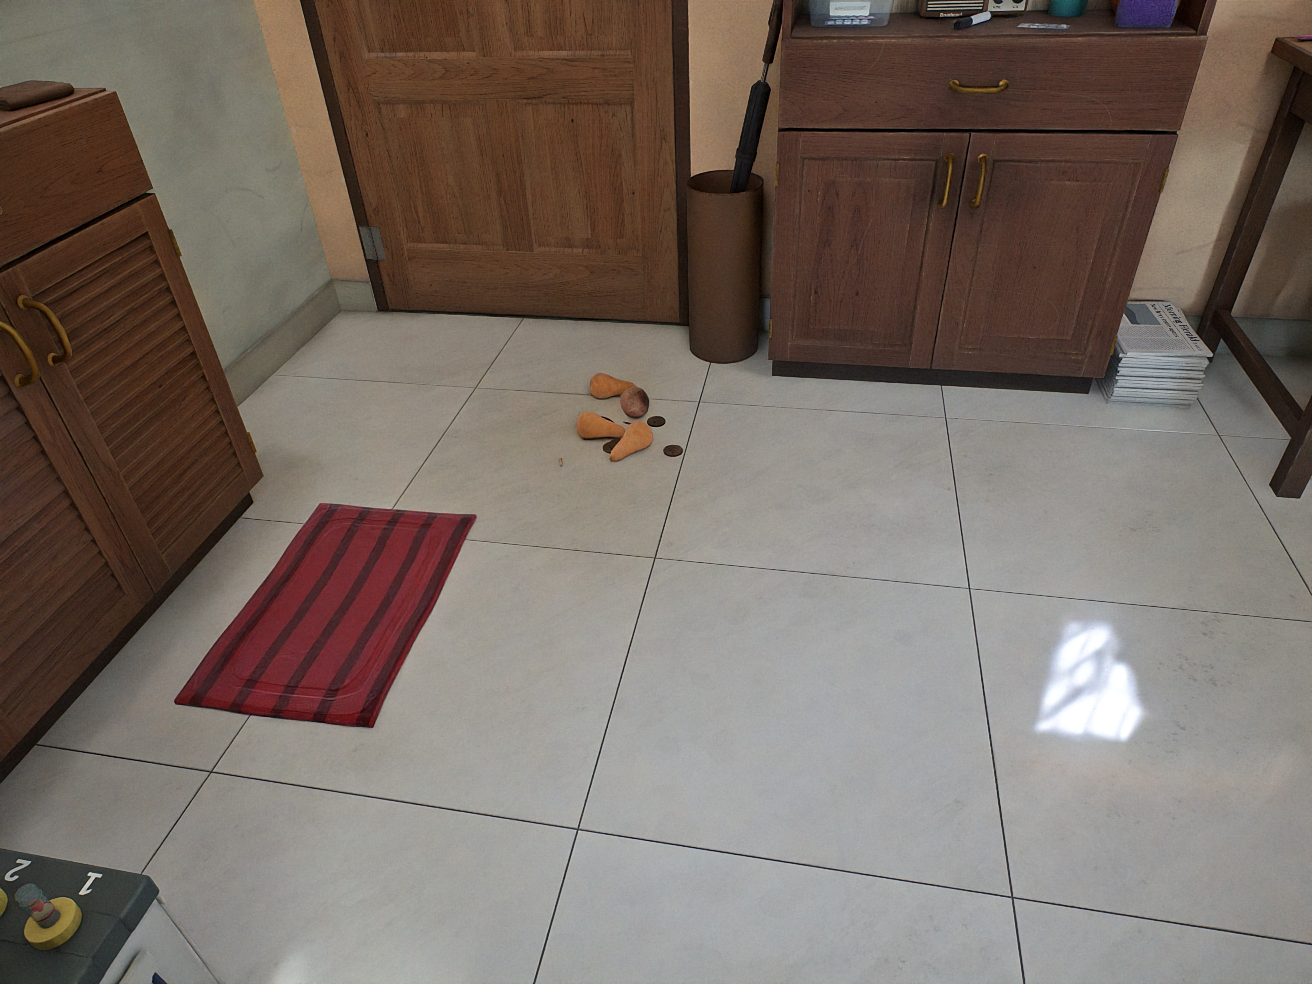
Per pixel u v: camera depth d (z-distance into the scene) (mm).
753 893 1177
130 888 813
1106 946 1102
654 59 2131
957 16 1865
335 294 2694
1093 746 1339
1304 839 1204
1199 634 1511
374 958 1130
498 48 2186
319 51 2276
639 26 2094
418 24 2193
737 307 2255
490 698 1465
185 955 888
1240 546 1685
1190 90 1688
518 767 1354
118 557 1510
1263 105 1944
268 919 1177
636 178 2321
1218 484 1842
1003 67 1725
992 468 1922
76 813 1322
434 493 1938
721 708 1428
